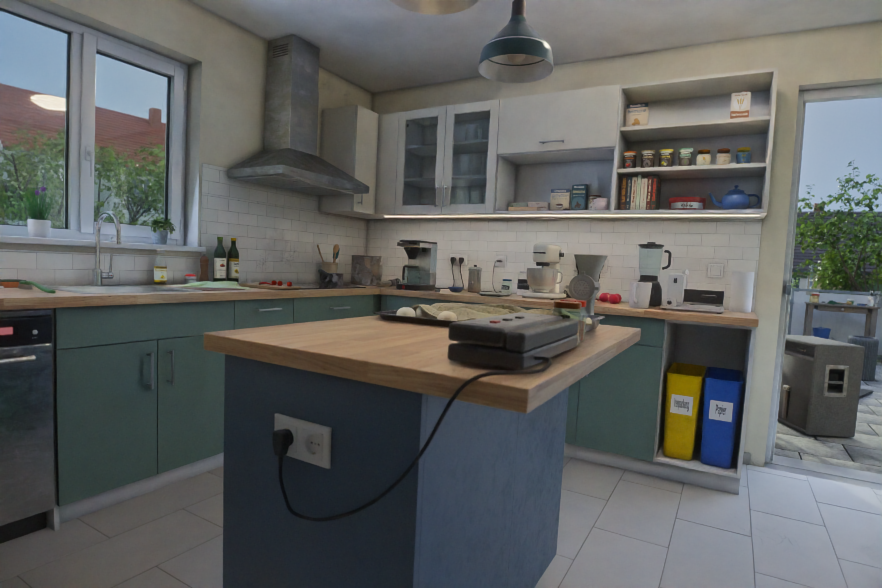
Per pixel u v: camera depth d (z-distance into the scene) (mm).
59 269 2361
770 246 2896
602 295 3205
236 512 1157
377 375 913
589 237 3409
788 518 2316
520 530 1413
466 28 3001
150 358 2178
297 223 3650
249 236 3297
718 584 1791
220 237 3016
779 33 2821
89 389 1970
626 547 2021
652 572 1854
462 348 927
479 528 1159
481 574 1192
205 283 2703
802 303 7831
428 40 3190
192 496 2268
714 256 3039
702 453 2652
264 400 1094
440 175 3581
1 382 1707
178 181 2958
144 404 2169
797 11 2573
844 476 2840
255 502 1122
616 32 2945
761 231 2916
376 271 3830
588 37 3031
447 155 3548
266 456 1098
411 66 3630
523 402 776
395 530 931
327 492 1012
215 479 2457
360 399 960
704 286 3072
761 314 2931
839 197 12937
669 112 3131
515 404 782
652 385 2689
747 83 2777
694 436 2675
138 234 2781
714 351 3056
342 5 2792
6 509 1741
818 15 2595
